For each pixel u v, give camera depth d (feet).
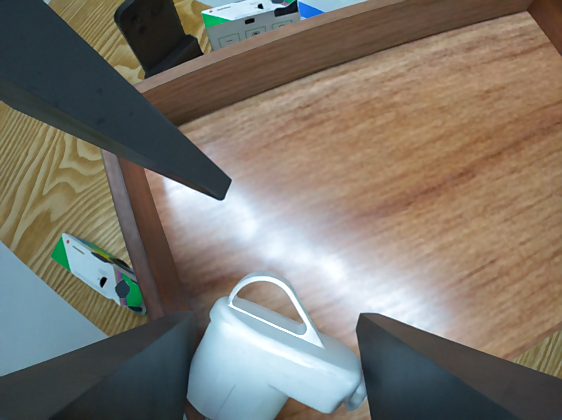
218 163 0.771
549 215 0.716
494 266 0.697
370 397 0.369
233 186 0.758
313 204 0.742
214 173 0.338
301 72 0.796
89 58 0.213
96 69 0.219
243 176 0.762
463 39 0.827
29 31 0.176
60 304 1.340
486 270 0.696
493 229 0.715
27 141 1.517
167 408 0.302
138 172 0.721
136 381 0.233
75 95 0.213
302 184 0.753
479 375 0.193
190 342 0.406
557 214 0.715
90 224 1.407
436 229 0.720
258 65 0.716
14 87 0.191
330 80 0.808
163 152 0.285
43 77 0.192
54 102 0.203
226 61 0.667
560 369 1.195
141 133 0.263
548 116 0.771
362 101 0.793
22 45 0.175
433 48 0.822
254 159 0.770
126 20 1.062
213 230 0.738
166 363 0.307
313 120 0.786
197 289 0.712
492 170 0.744
